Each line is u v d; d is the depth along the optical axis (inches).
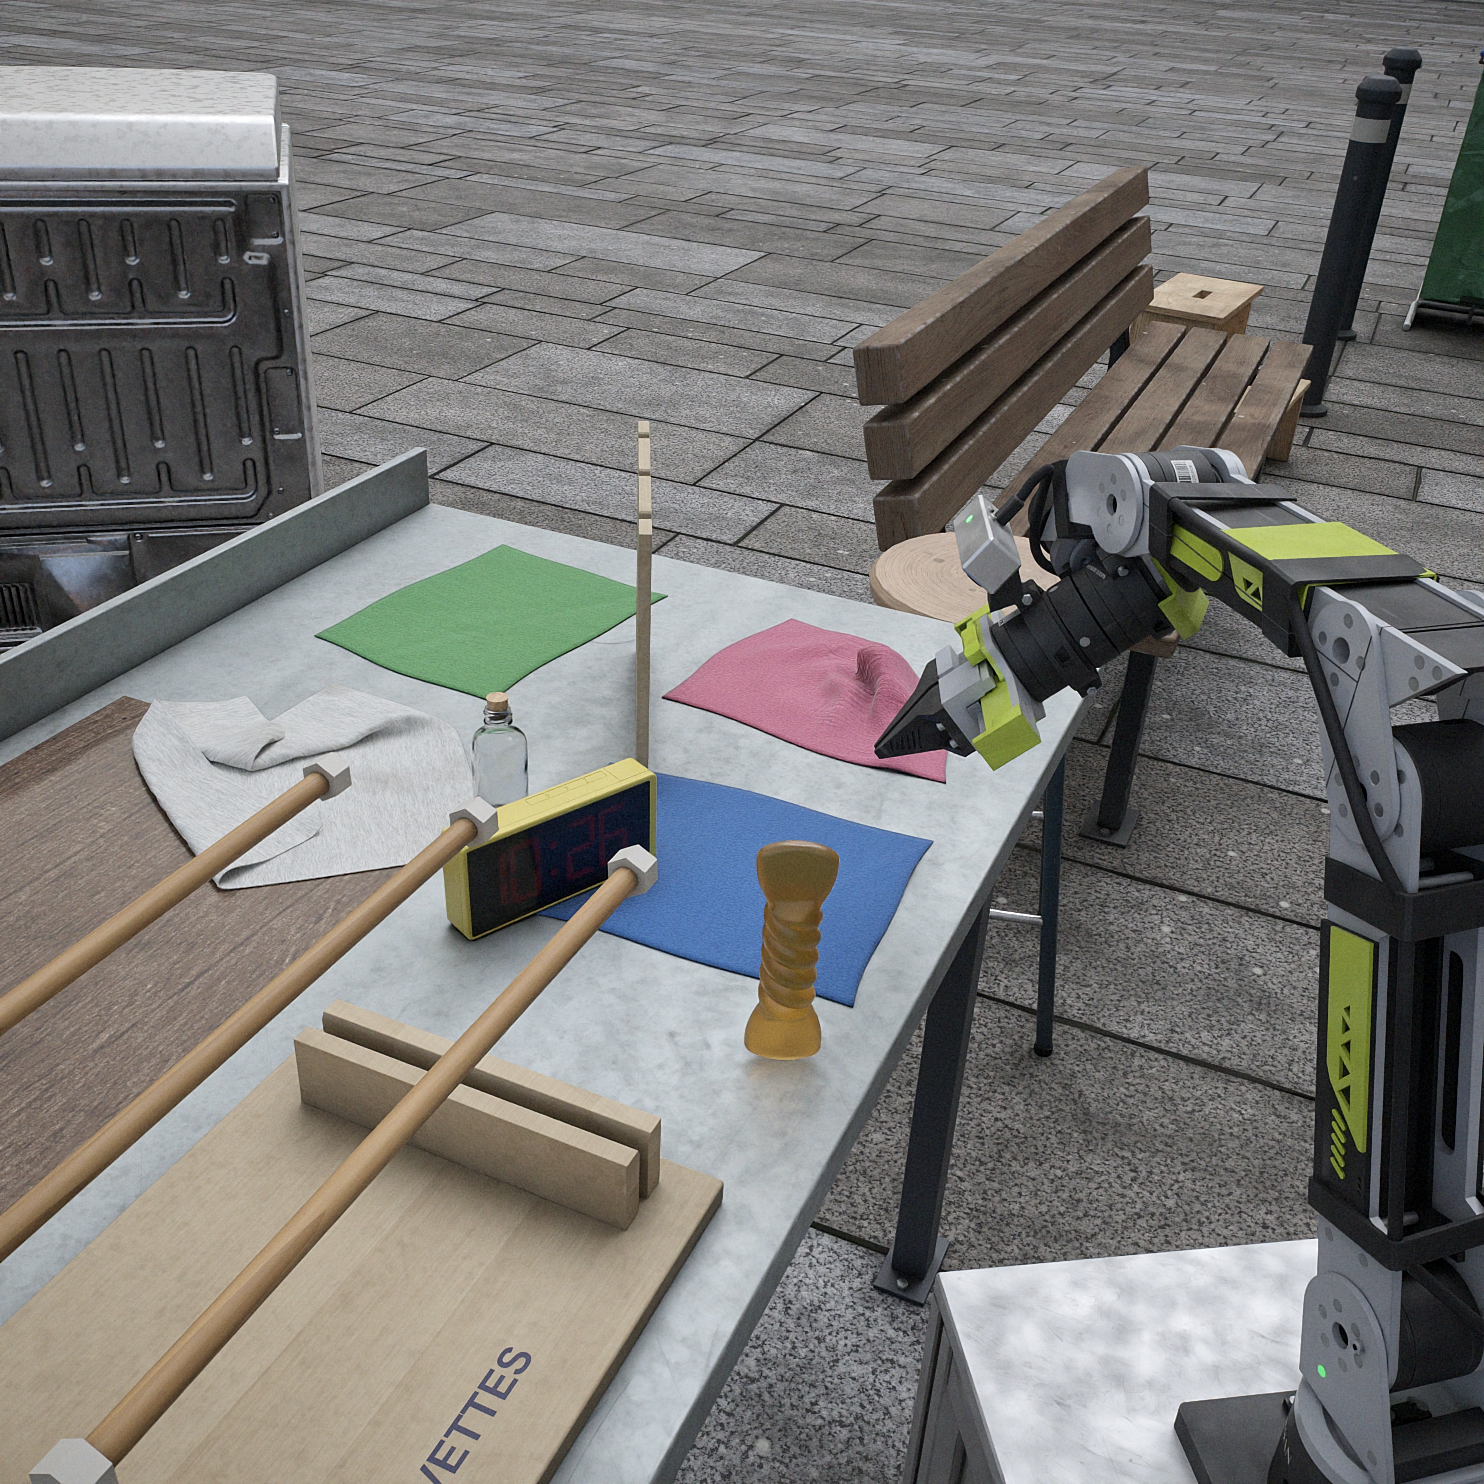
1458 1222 26.96
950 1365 35.06
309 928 38.57
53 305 101.38
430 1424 26.21
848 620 55.97
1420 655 24.69
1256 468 112.69
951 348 93.74
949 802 45.48
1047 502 36.89
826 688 50.64
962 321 95.42
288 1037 35.26
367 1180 20.76
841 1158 33.78
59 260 99.71
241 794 43.56
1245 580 28.90
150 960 37.19
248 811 42.83
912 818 44.62
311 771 29.35
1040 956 79.50
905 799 45.50
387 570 57.77
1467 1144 27.73
